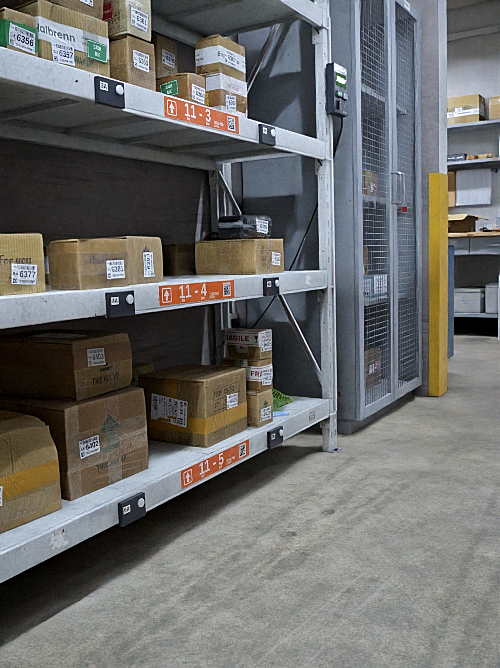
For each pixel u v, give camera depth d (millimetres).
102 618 1342
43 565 1584
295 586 1452
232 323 2747
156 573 1531
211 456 1773
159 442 1909
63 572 1546
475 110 5635
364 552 1607
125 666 1179
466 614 1315
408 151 3009
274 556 1602
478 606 1343
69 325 2007
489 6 5712
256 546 1660
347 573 1504
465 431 2644
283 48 2594
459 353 4615
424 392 3307
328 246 2347
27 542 1254
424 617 1310
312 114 2564
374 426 2765
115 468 1569
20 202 1834
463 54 5877
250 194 2753
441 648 1204
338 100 2276
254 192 2742
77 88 1318
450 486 2036
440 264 3199
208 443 1840
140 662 1190
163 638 1265
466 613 1318
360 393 2598
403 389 3048
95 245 1419
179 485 1657
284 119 2629
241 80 1911
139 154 2172
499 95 5761
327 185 2370
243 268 2089
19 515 1323
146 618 1338
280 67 2611
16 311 1214
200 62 1840
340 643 1232
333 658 1186
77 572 1545
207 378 1846
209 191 2602
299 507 1908
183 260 2250
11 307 1204
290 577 1494
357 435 2638
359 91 2486
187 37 2363
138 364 2066
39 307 1260
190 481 1695
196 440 1847
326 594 1414
